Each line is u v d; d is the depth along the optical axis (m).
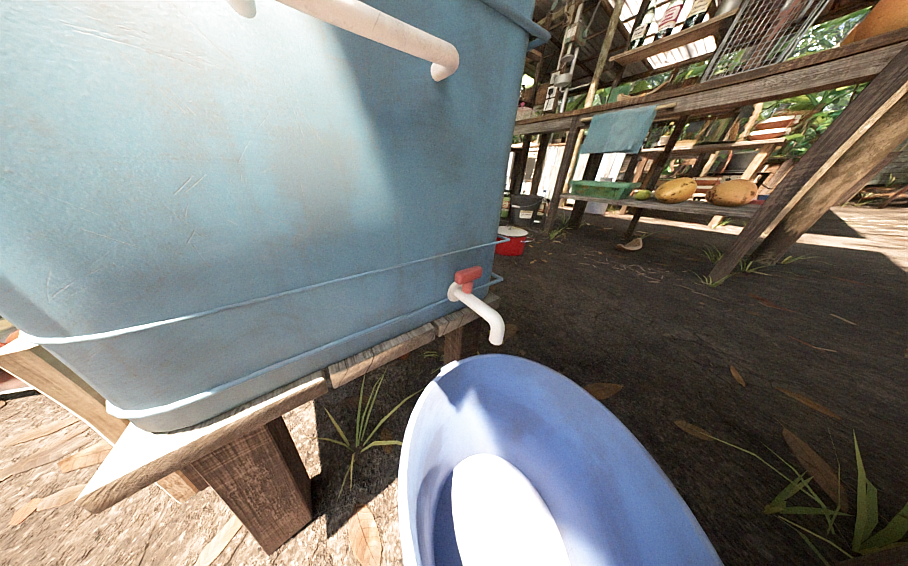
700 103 0.980
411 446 0.224
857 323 0.815
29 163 0.099
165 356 0.144
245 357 0.171
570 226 2.025
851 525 0.364
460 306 0.311
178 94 0.110
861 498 0.339
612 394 0.504
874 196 3.870
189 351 0.150
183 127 0.114
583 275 1.074
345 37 0.135
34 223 0.104
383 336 0.246
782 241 1.216
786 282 1.085
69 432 0.427
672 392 0.519
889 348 0.713
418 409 0.251
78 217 0.108
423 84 0.170
